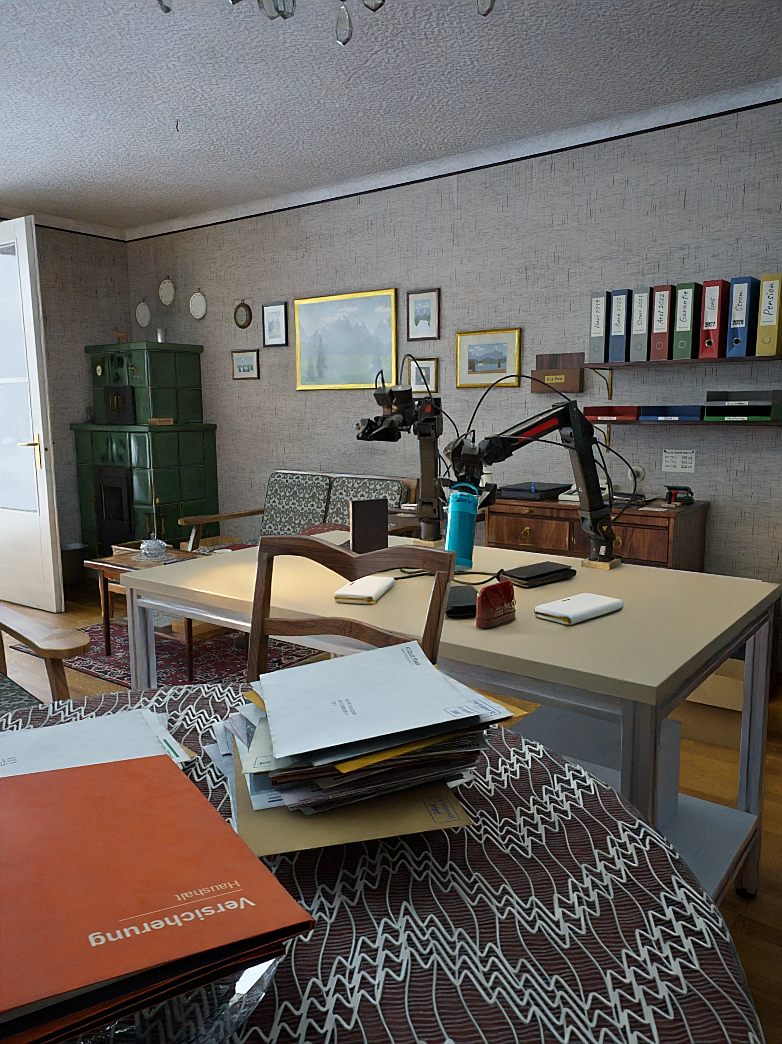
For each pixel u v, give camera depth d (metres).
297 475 5.091
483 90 3.367
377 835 0.776
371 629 1.483
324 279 4.966
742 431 3.599
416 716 0.878
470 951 0.724
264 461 5.496
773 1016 1.706
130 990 0.518
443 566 1.426
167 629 3.900
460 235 4.345
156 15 2.719
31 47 2.967
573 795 1.002
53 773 0.786
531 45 2.956
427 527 2.529
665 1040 0.627
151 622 2.197
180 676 3.774
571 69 3.172
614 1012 0.654
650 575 2.098
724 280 3.324
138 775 0.799
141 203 5.219
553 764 1.083
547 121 3.746
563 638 1.549
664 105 3.572
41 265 5.596
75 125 3.775
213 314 5.620
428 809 0.824
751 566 3.649
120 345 5.503
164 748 1.098
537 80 3.272
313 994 0.674
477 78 3.244
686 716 3.056
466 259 4.341
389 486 4.629
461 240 4.345
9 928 0.546
